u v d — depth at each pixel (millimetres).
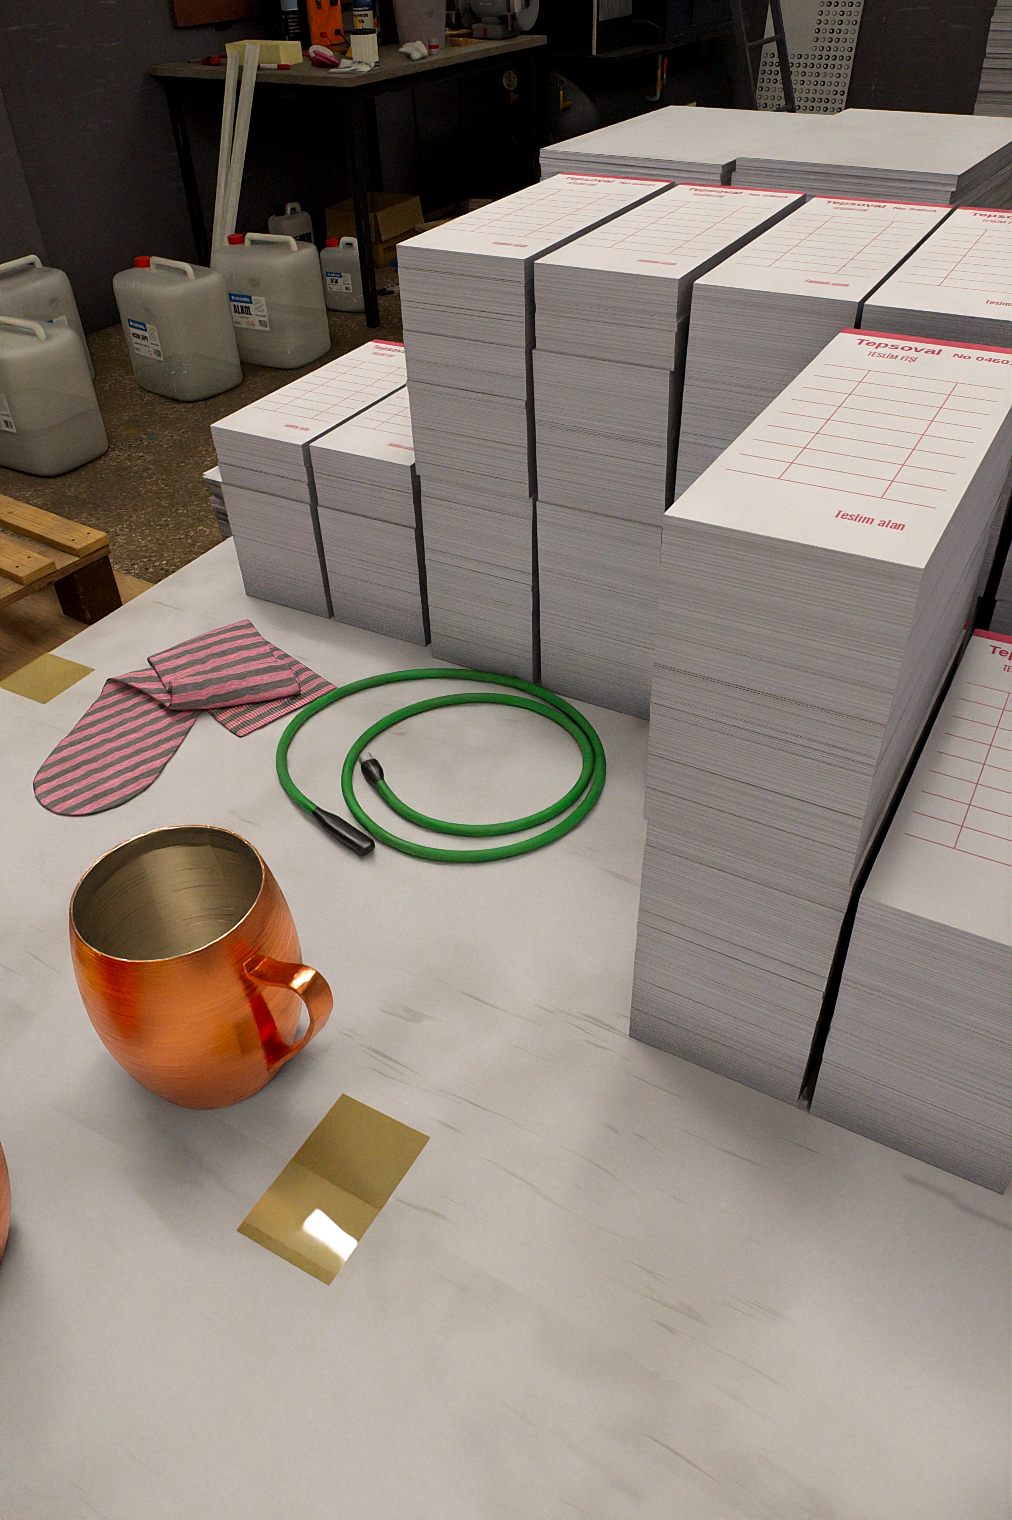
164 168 4531
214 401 3840
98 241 4393
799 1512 369
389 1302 429
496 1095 501
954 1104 438
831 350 467
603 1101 496
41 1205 466
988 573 550
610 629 691
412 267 616
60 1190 471
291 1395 404
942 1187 458
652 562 645
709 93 5640
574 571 678
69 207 4244
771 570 345
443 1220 455
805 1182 462
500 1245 445
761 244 594
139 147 4406
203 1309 430
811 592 342
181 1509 377
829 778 380
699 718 393
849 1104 470
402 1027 532
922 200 2108
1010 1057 408
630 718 721
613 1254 441
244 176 4876
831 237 600
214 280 3688
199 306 3675
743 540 344
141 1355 417
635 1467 382
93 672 787
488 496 682
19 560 1761
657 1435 389
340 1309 428
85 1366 414
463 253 596
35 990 559
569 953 565
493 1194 463
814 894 415
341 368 863
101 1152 485
